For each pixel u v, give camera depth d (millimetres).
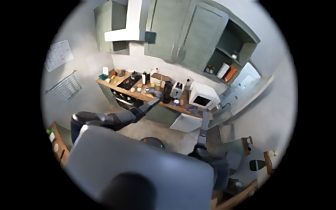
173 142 1296
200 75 1027
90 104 826
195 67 686
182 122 1106
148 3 357
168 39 539
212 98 817
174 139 1350
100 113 184
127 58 1046
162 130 1446
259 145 402
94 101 924
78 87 488
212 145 1346
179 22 394
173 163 72
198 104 961
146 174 53
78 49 313
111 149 61
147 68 1145
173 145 1247
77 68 416
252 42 278
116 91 887
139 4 304
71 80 348
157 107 969
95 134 63
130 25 501
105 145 60
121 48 797
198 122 1004
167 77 1113
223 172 76
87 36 340
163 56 676
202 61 623
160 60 996
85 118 96
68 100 342
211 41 451
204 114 605
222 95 2666
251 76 1312
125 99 984
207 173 60
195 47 541
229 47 573
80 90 564
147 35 523
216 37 403
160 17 381
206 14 281
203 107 984
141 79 1164
